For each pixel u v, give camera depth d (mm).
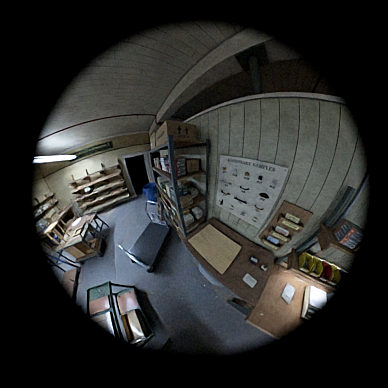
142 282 642
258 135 415
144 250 1056
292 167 310
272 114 271
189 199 910
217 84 638
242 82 493
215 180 902
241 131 495
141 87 465
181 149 1226
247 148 519
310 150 180
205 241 748
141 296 413
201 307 430
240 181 650
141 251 1021
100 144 1424
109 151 1833
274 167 400
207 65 248
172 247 1448
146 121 1753
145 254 991
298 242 303
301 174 270
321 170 151
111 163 2064
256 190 557
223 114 528
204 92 868
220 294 610
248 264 477
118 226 1635
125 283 492
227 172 724
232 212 825
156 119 1616
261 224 581
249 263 483
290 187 351
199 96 995
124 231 1550
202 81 455
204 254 616
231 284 348
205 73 332
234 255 577
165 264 1078
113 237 1258
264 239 528
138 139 2561
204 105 1348
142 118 1480
